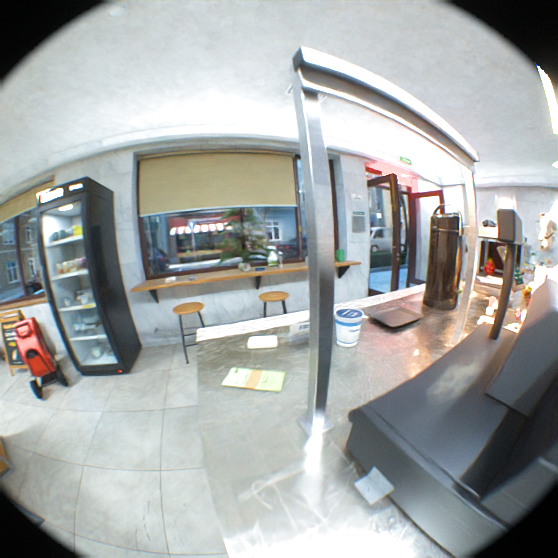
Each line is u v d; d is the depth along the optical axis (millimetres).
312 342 217
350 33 428
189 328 2079
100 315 1298
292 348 499
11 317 1054
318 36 507
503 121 670
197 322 2236
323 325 202
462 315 367
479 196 2687
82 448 598
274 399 324
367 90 146
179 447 851
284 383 367
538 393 66
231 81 1024
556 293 89
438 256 605
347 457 190
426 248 3365
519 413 81
